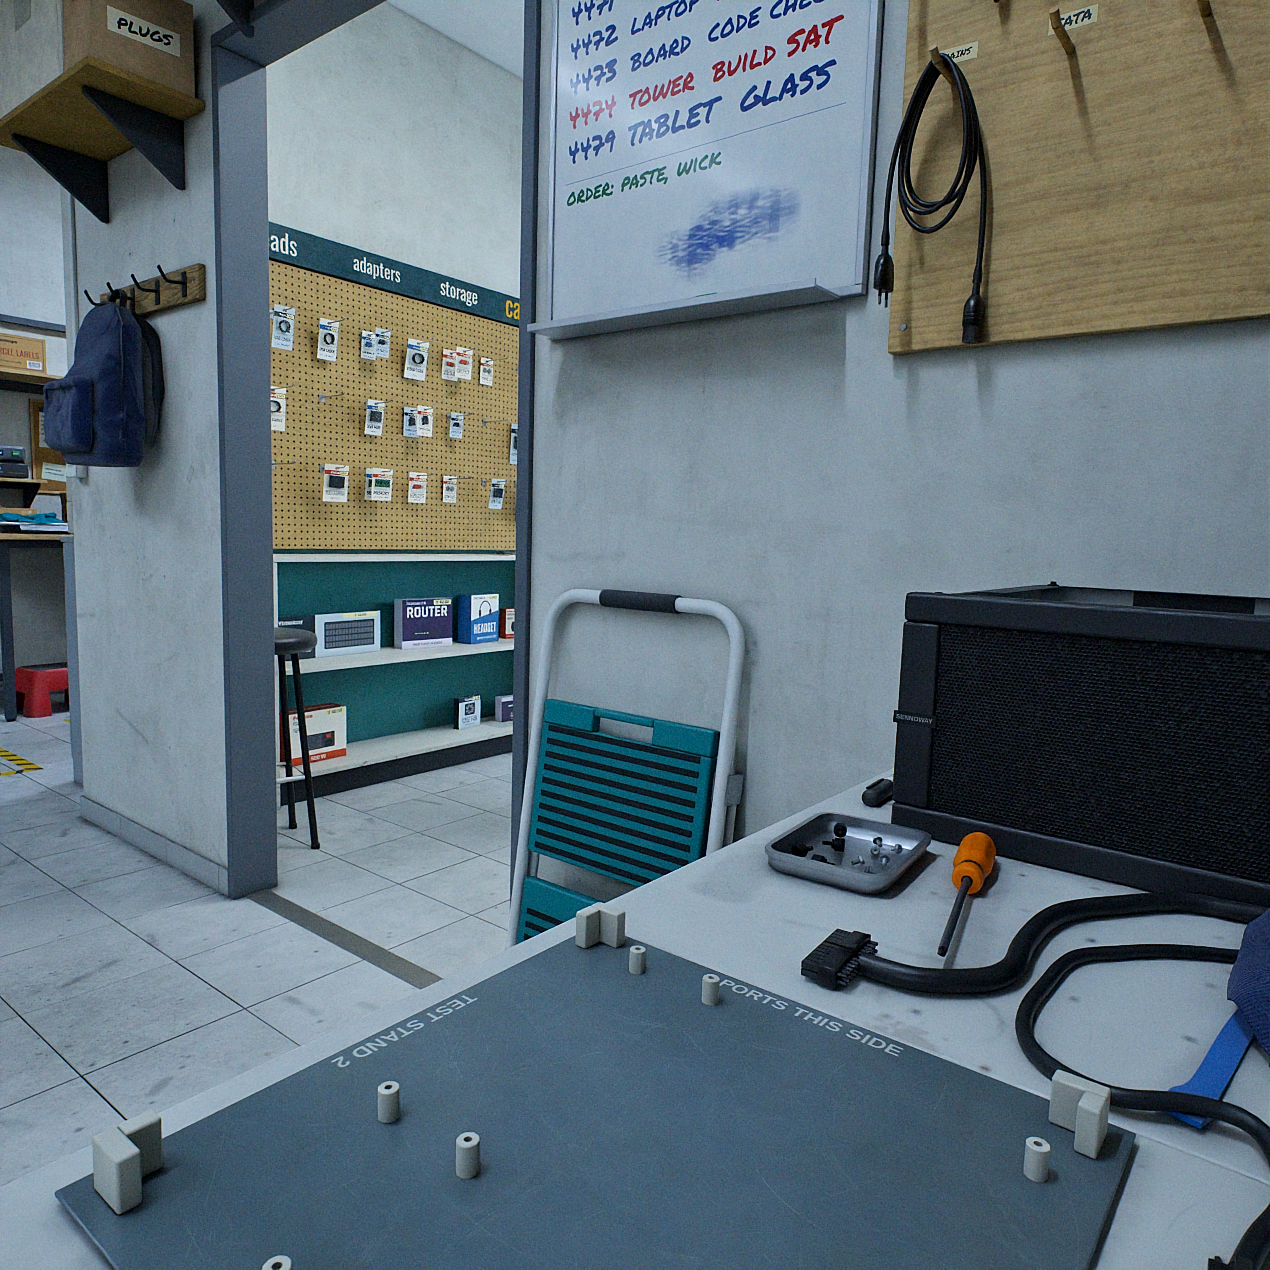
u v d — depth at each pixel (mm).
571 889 1588
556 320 1399
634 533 1446
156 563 2496
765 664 1312
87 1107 1499
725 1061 391
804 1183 319
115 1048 1666
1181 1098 364
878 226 1163
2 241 4559
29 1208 303
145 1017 1773
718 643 1361
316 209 3267
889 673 1196
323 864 2593
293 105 3163
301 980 1935
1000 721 667
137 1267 274
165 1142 329
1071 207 1007
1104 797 627
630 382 1430
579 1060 388
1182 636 589
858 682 1224
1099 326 998
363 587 3573
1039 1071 400
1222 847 586
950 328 1098
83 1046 1669
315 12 1952
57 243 4748
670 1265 281
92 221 2598
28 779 3324
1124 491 1009
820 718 1263
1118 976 491
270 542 2317
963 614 676
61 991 1860
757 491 1301
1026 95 1027
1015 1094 374
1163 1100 365
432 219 3667
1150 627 600
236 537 2245
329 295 3316
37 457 4761
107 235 2544
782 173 1228
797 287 1143
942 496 1136
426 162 3619
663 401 1393
